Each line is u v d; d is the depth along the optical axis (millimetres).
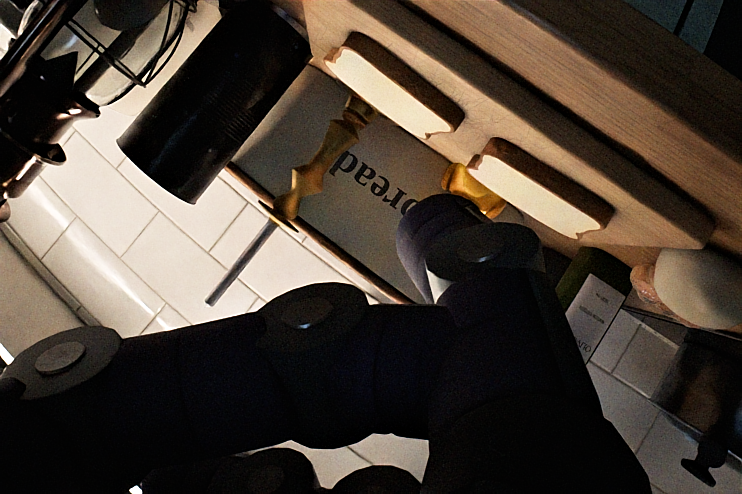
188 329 76
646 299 388
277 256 737
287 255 737
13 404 59
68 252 747
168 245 749
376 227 545
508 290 66
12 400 60
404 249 100
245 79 492
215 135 479
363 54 337
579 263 472
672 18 246
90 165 802
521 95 286
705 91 211
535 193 332
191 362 67
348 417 62
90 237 756
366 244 538
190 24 606
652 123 225
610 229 333
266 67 500
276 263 733
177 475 90
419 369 60
